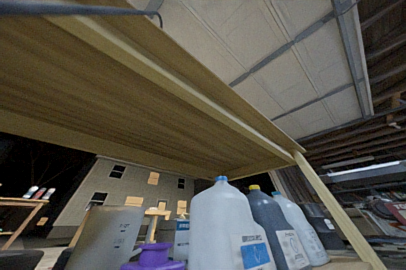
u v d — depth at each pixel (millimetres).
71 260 319
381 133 3463
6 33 319
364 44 2520
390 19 2314
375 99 2493
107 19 301
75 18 240
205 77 423
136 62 306
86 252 322
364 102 2291
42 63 377
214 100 474
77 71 398
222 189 357
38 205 1995
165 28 1376
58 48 347
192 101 404
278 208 455
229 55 1581
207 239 272
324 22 1324
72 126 608
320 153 5114
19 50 349
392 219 1648
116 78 419
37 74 403
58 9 82
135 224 400
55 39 331
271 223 387
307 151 4791
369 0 2054
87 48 348
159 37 332
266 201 441
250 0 1221
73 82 428
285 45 1503
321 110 2410
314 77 1841
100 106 513
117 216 380
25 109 518
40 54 358
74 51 354
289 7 1264
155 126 620
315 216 2037
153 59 347
